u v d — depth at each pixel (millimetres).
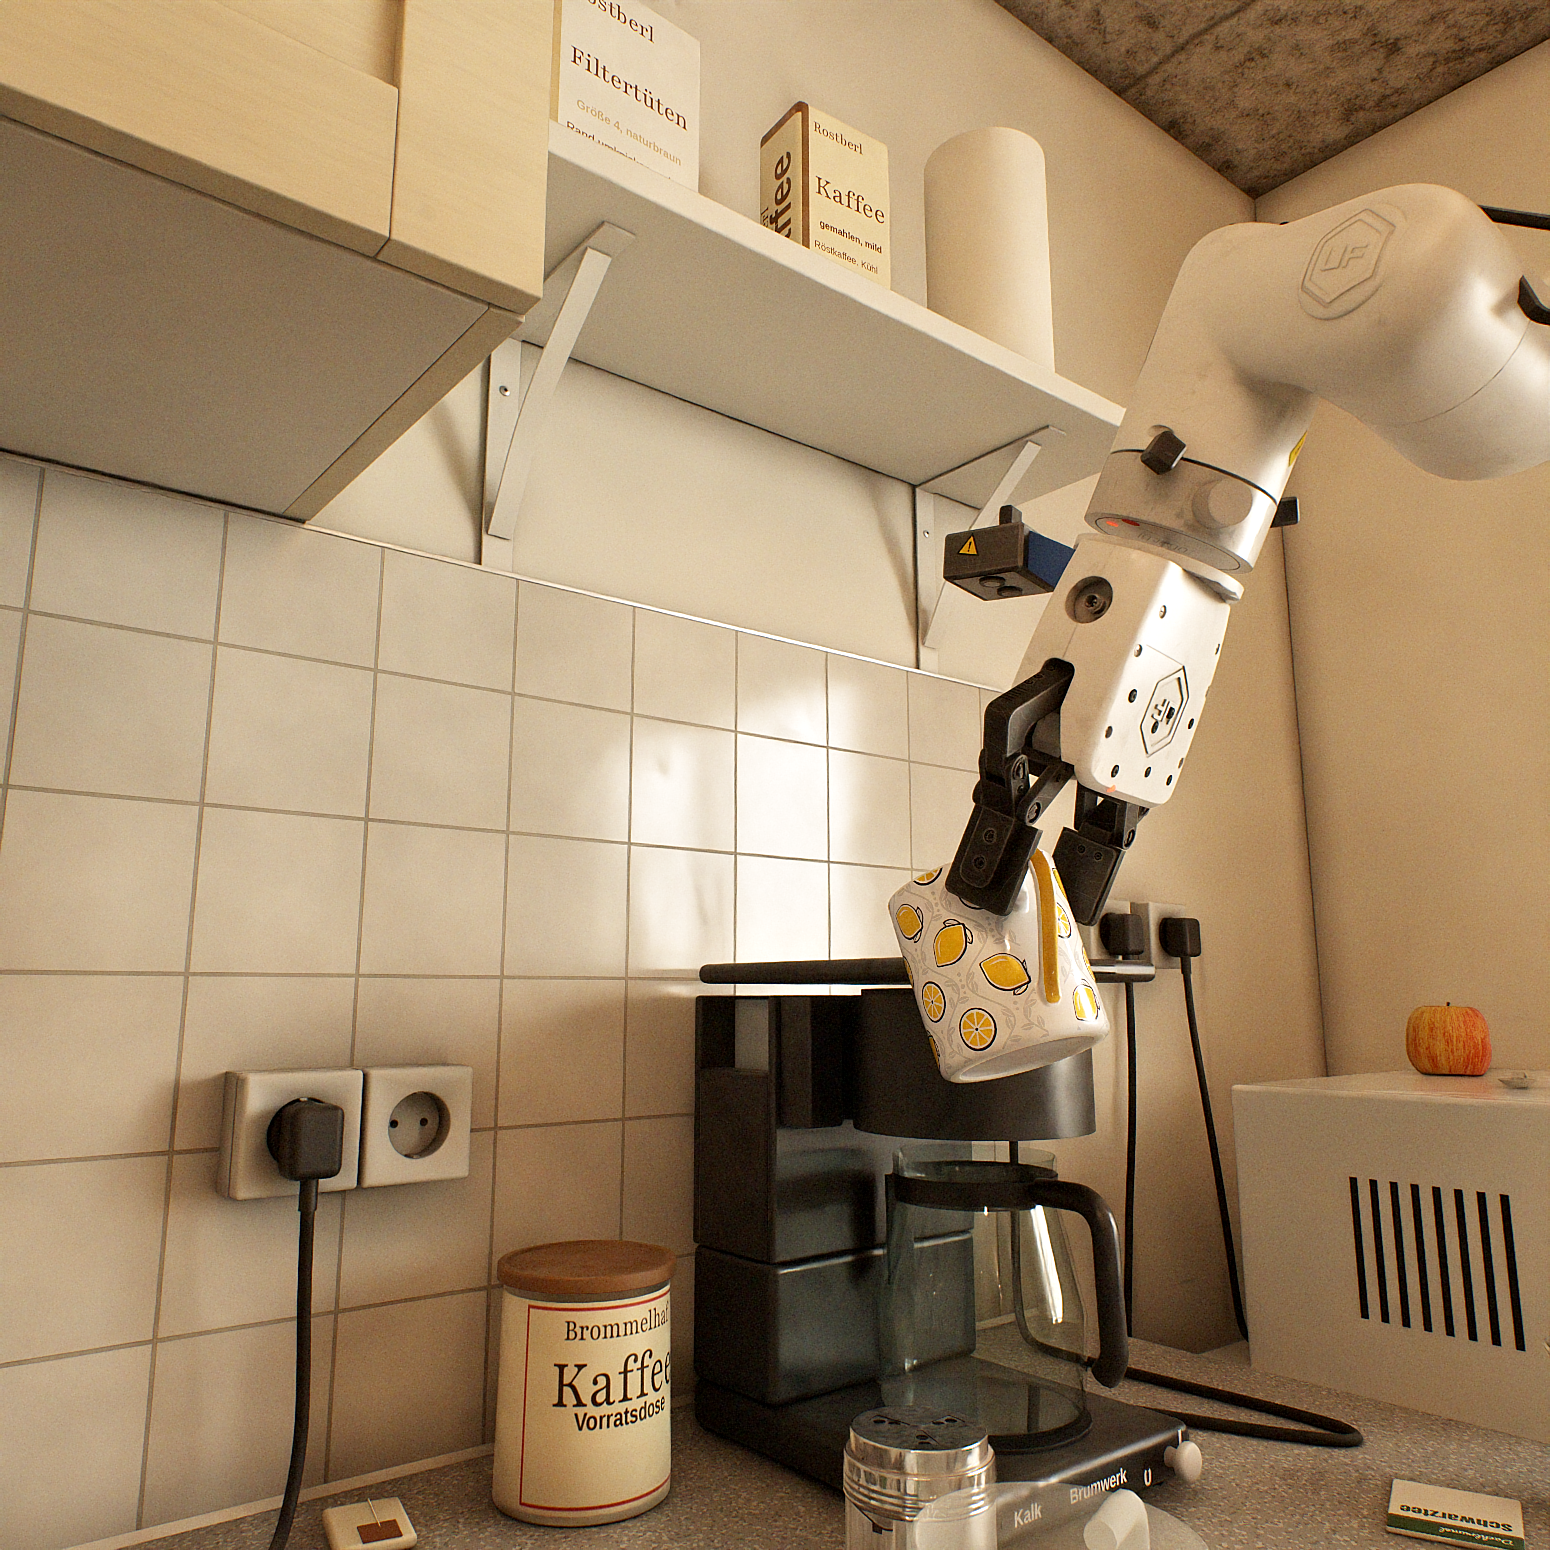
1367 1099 972
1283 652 1593
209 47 453
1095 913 567
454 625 835
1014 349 1034
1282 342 452
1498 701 1399
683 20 1069
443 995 792
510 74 538
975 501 1207
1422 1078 1143
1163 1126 1280
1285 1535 648
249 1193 665
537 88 546
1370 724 1513
